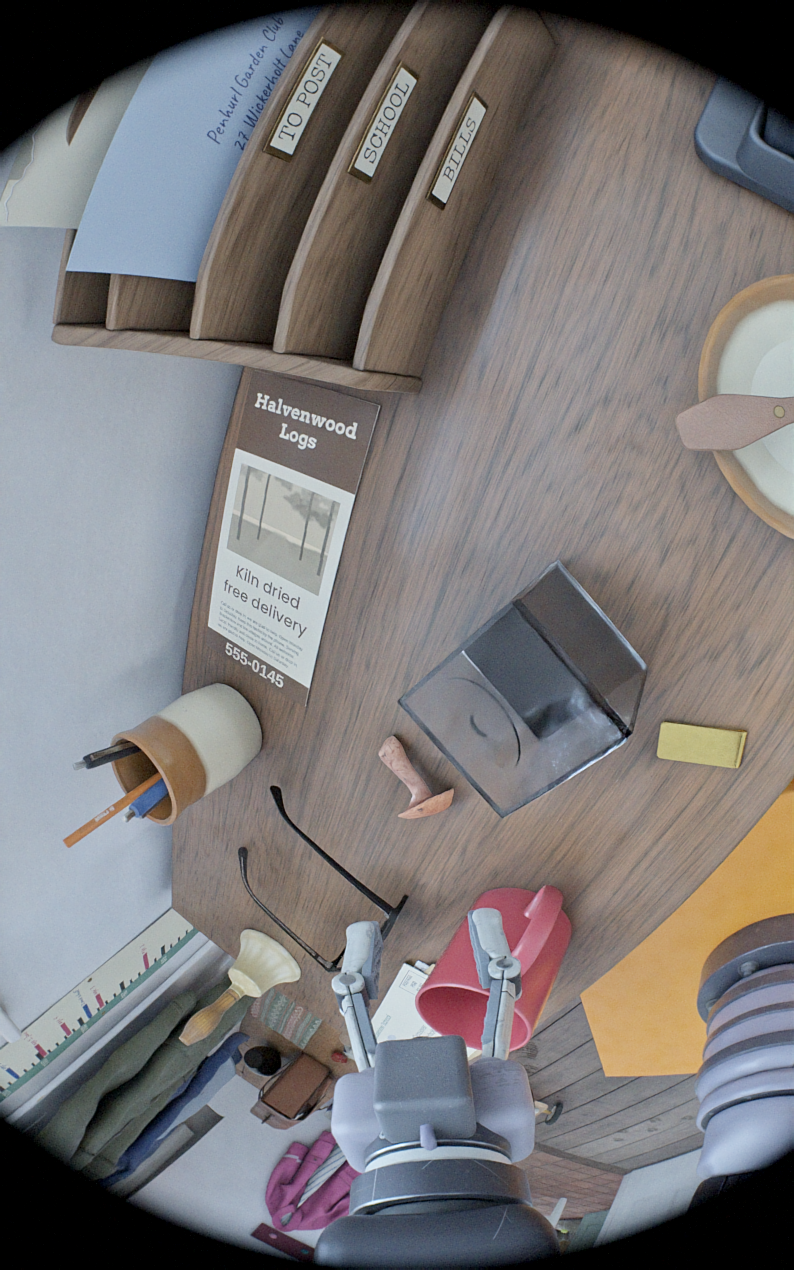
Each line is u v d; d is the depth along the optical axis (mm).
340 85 162
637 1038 623
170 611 443
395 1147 98
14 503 258
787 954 441
